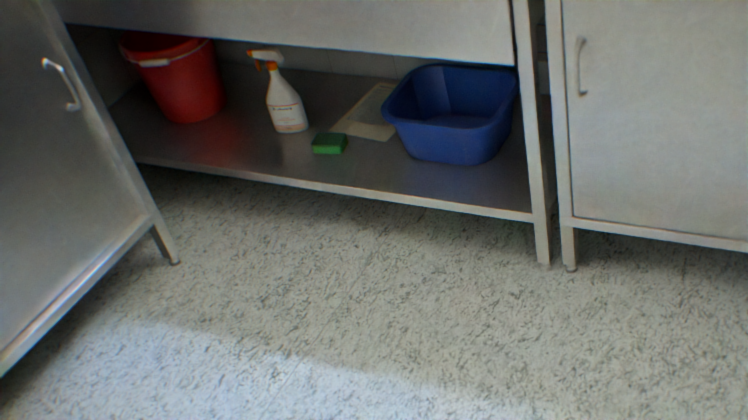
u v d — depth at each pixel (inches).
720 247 83.08
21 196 82.39
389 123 104.23
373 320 91.91
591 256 94.83
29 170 82.66
